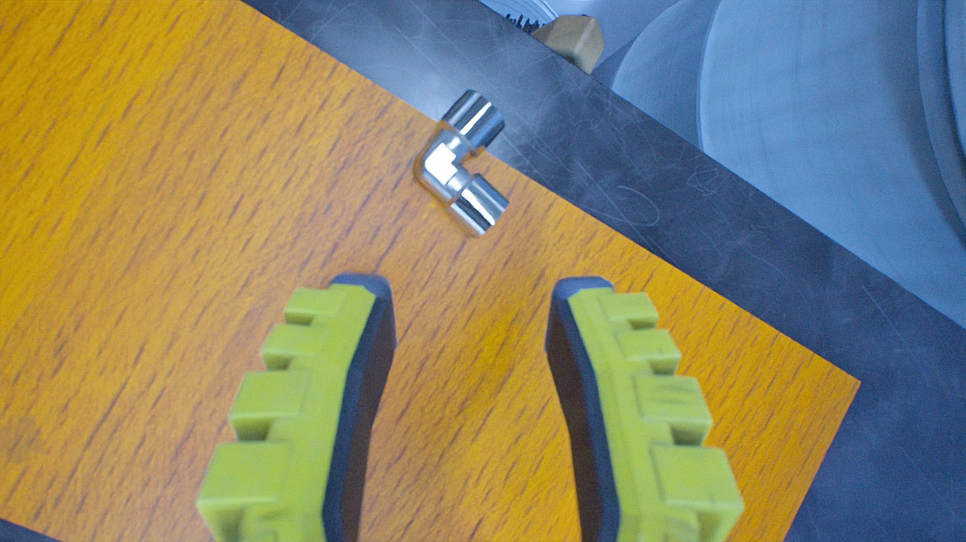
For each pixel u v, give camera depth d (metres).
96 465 0.168
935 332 0.233
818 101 0.499
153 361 0.170
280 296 0.177
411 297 0.185
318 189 0.178
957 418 0.238
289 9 0.176
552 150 0.196
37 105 0.161
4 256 0.161
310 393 0.088
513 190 0.191
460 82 0.188
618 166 0.201
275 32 0.173
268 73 0.173
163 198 0.168
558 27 0.243
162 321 0.170
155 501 0.172
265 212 0.175
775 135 0.558
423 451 0.188
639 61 0.871
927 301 0.522
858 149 0.472
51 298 0.163
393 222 0.183
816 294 0.221
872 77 0.449
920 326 0.232
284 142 0.175
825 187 0.521
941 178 0.429
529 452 0.196
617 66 0.975
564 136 0.196
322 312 0.103
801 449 0.219
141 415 0.170
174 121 0.168
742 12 0.615
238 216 0.173
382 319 0.107
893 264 0.508
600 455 0.082
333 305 0.105
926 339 0.233
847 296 0.224
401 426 0.186
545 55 0.194
